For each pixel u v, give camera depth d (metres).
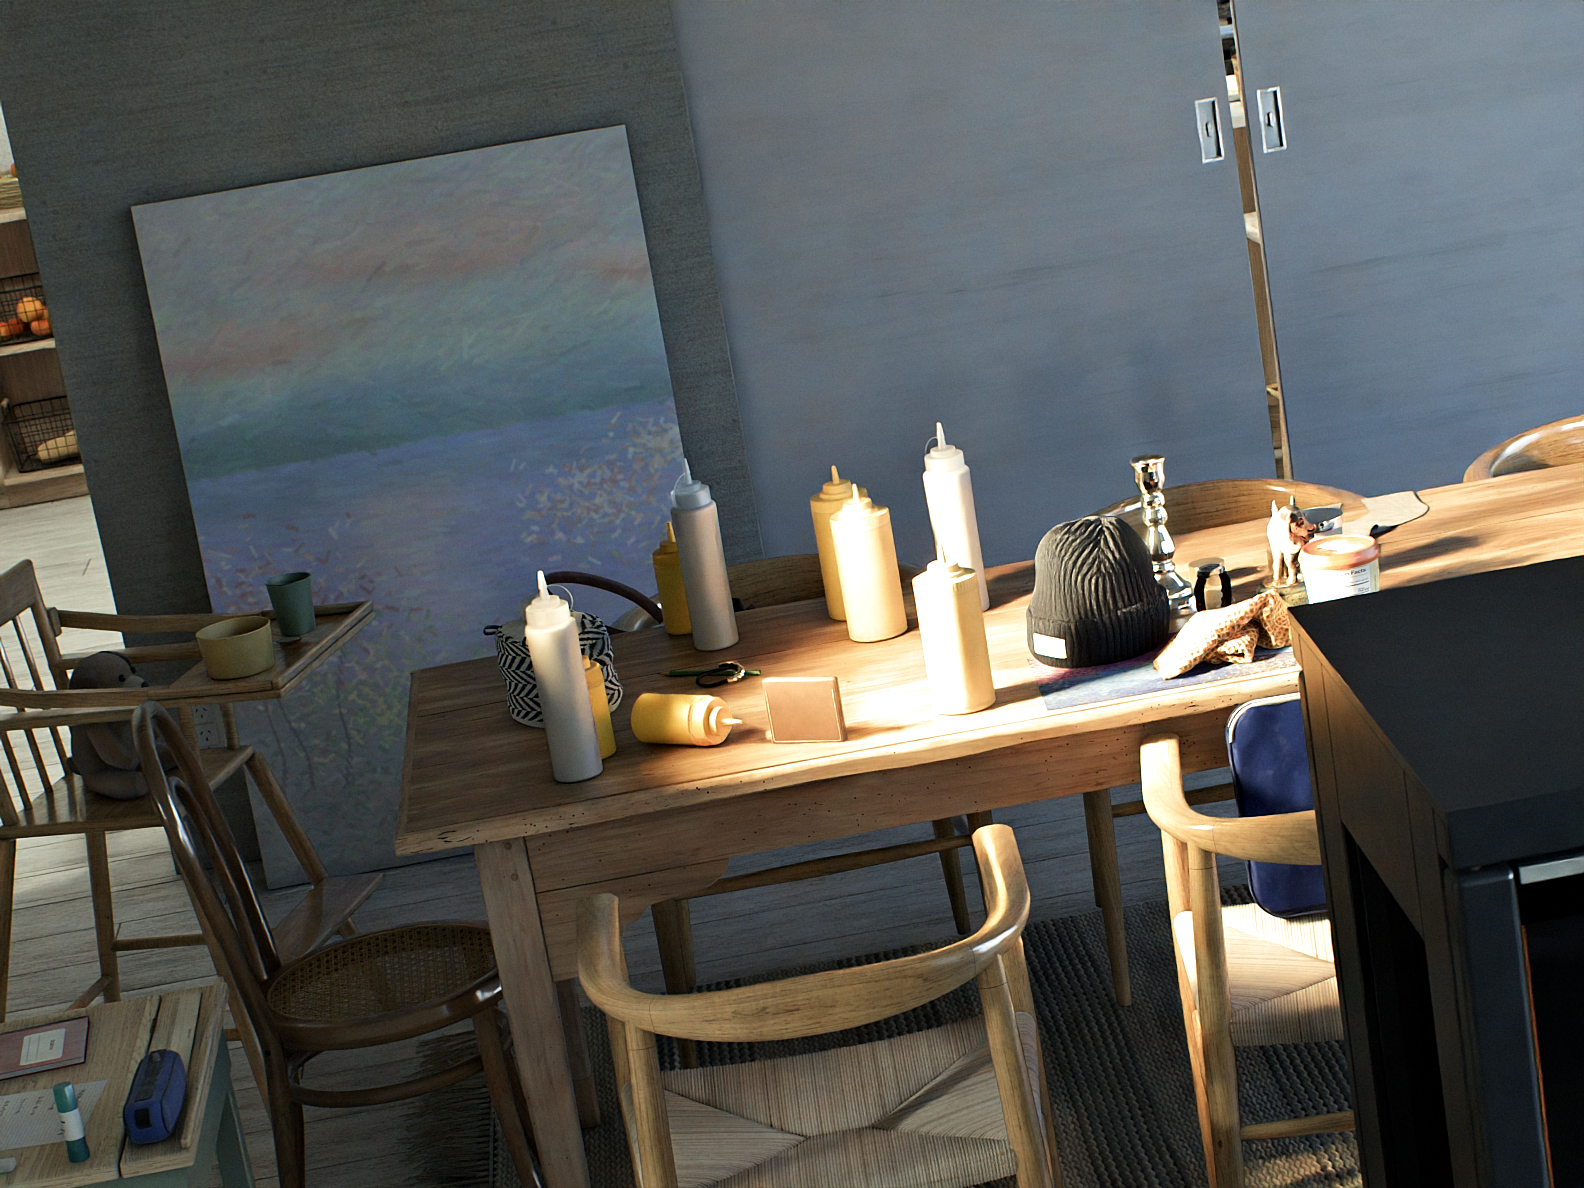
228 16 7.078
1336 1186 5.346
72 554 10.465
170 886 7.483
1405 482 7.713
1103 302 7.523
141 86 7.094
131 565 7.354
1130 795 7.139
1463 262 7.594
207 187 7.164
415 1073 6.313
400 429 7.245
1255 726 5.083
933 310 7.483
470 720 5.499
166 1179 4.587
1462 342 7.642
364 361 7.218
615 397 7.280
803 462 7.539
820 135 7.354
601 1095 6.076
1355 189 7.522
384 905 7.174
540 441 7.278
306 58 7.118
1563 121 7.537
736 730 5.248
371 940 5.565
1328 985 4.914
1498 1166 3.137
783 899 6.871
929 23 7.319
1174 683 5.150
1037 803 7.175
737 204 7.373
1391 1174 3.678
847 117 7.351
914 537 7.613
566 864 5.126
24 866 7.755
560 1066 5.206
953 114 7.376
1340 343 7.610
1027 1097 4.539
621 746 5.257
